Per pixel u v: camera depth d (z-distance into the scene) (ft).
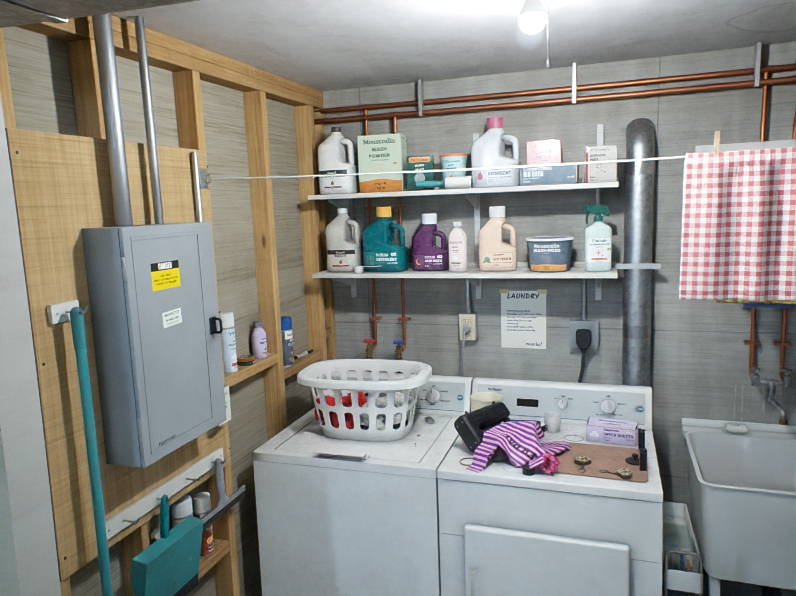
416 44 6.872
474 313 9.147
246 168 7.959
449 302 9.335
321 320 9.496
